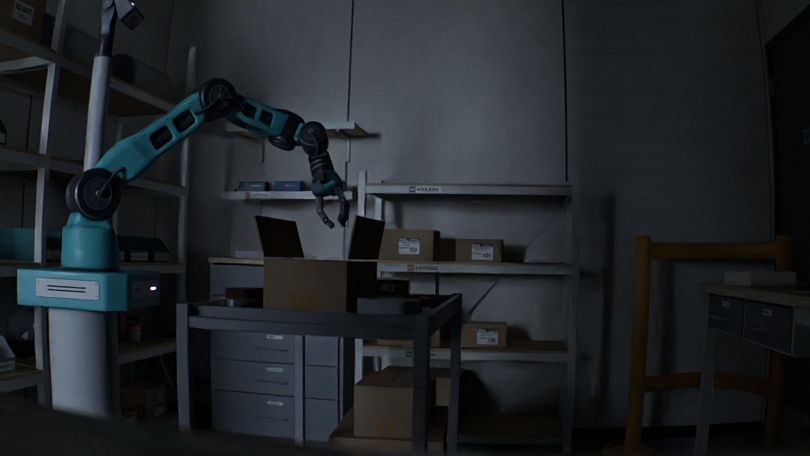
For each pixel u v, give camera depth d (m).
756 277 2.024
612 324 3.619
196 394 3.912
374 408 2.048
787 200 3.269
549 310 3.668
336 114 3.872
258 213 3.886
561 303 3.661
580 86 3.699
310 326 1.166
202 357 3.916
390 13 3.859
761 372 3.485
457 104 3.784
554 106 3.713
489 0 3.787
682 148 3.608
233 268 3.430
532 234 3.699
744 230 3.539
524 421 3.480
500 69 3.761
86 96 2.958
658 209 3.613
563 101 3.708
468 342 3.365
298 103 3.905
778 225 3.389
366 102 3.852
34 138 2.774
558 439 3.177
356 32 3.880
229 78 3.972
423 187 3.318
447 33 3.810
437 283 1.686
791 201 3.211
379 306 1.206
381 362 3.775
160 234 3.986
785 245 2.864
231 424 3.397
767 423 2.862
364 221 1.304
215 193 3.948
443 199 3.742
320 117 3.883
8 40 1.946
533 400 3.656
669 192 3.608
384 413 2.044
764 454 0.315
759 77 3.559
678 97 3.622
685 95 3.617
